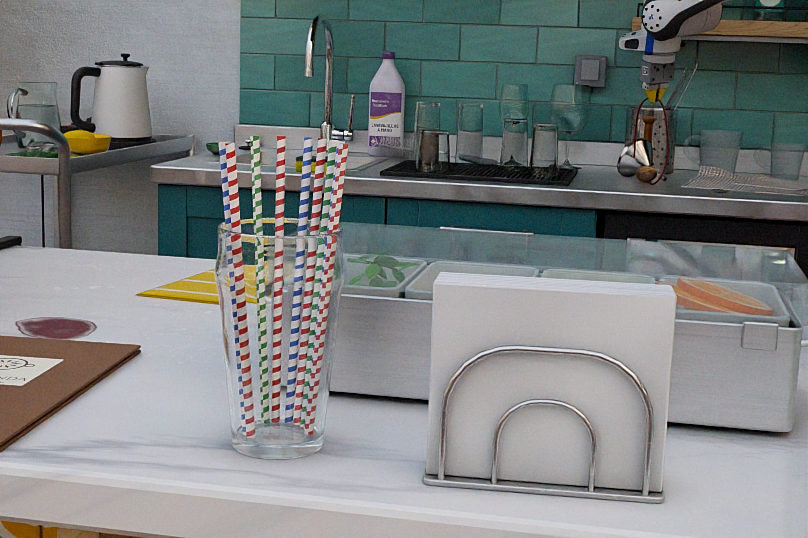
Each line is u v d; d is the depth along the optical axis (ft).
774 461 2.734
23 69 11.306
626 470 2.478
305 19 10.665
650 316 2.416
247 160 10.215
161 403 3.008
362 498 2.428
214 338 3.676
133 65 10.172
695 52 10.036
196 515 2.472
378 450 2.717
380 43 10.550
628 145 9.326
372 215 8.901
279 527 2.439
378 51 10.565
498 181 8.783
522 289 2.441
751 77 9.982
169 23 10.945
